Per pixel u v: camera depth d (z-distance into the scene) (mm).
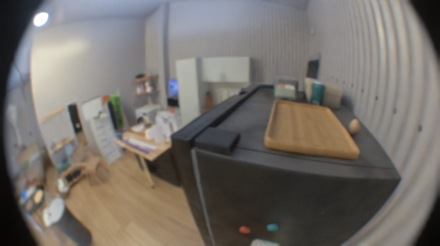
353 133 334
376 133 340
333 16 670
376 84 345
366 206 195
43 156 1633
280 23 2211
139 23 3070
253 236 400
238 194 327
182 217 1783
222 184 333
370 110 408
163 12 2741
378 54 273
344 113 537
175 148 347
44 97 1023
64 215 603
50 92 1181
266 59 2655
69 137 1874
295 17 2030
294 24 2104
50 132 1296
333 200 232
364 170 204
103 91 2727
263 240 391
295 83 737
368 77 407
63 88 1538
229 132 341
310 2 1308
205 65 2849
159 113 3413
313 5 1218
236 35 2656
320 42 1294
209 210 414
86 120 2361
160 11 2744
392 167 172
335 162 250
